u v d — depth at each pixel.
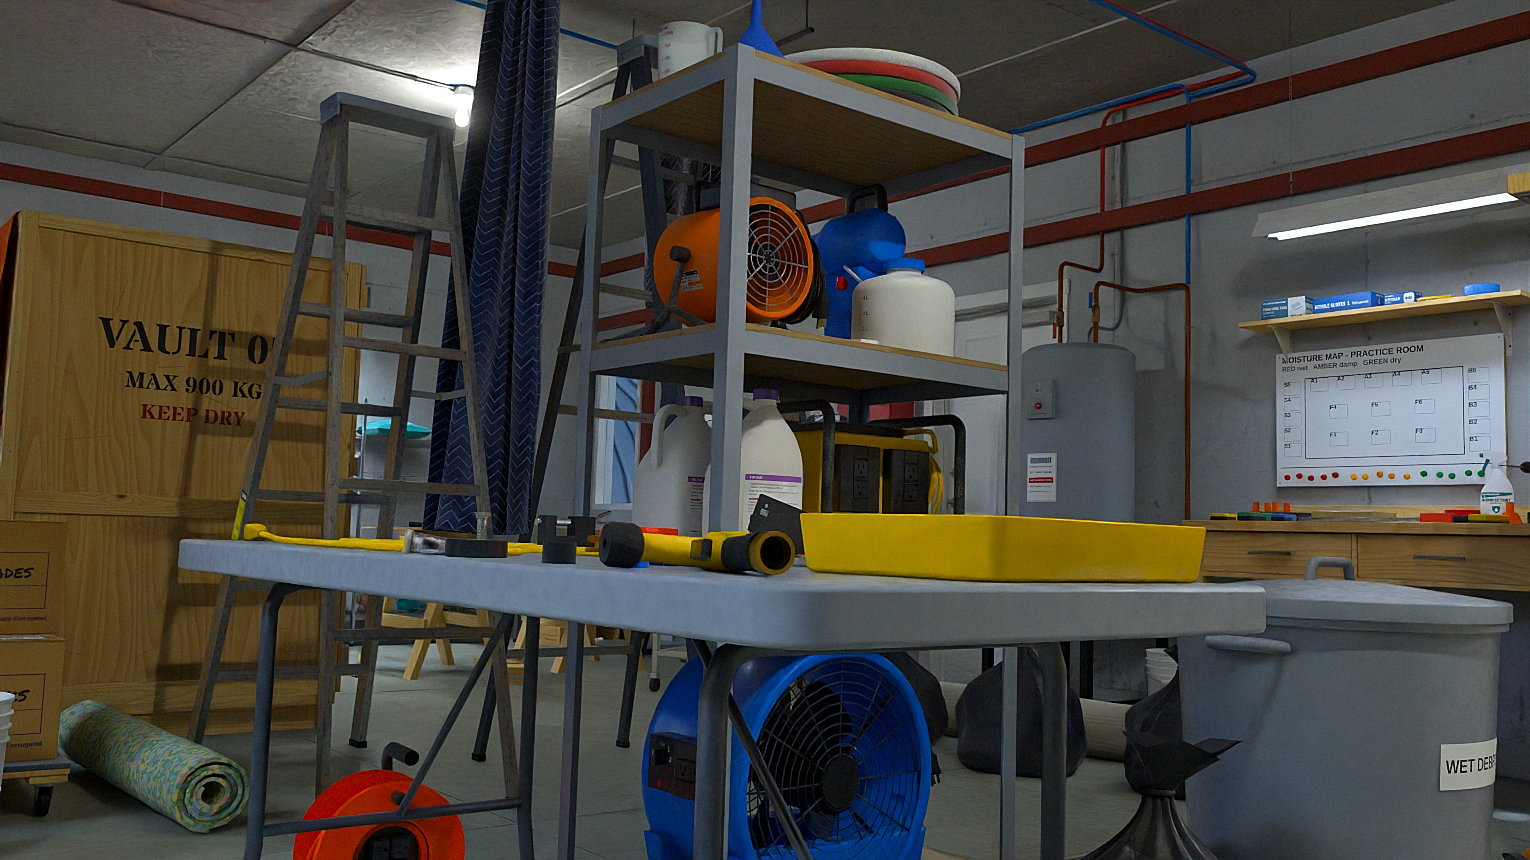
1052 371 5.713
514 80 4.192
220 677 4.154
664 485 2.340
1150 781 1.850
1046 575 1.101
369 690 4.484
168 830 3.227
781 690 2.215
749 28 2.286
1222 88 5.795
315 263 4.999
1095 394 5.651
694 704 2.324
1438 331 5.008
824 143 2.614
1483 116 4.944
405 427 4.327
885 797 2.489
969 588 0.975
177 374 4.678
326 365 5.021
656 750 2.258
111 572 4.508
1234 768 2.103
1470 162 4.967
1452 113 5.036
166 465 4.639
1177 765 1.828
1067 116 6.464
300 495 4.167
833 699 2.543
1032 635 1.016
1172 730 4.062
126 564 4.540
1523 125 4.782
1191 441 5.811
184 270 4.711
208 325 4.754
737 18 5.435
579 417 2.422
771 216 2.406
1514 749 4.677
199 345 4.731
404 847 2.380
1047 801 1.320
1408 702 1.986
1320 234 5.090
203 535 4.705
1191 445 5.810
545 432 4.284
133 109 6.941
